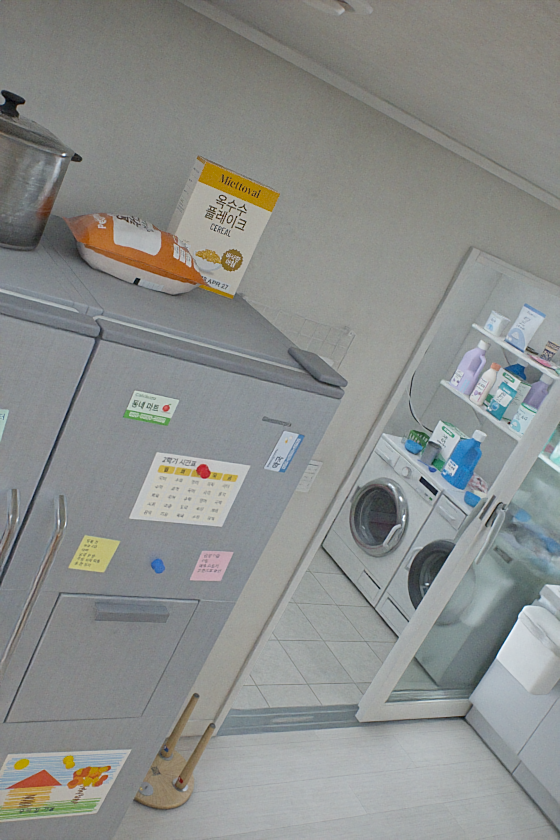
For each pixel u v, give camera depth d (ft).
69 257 5.436
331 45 5.275
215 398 5.051
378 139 7.550
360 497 16.502
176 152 6.745
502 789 12.610
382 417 9.326
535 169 6.901
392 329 8.799
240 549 5.815
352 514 16.575
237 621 10.032
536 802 12.639
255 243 6.309
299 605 14.867
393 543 15.641
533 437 10.942
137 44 6.187
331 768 11.340
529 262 9.232
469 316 17.711
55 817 6.373
